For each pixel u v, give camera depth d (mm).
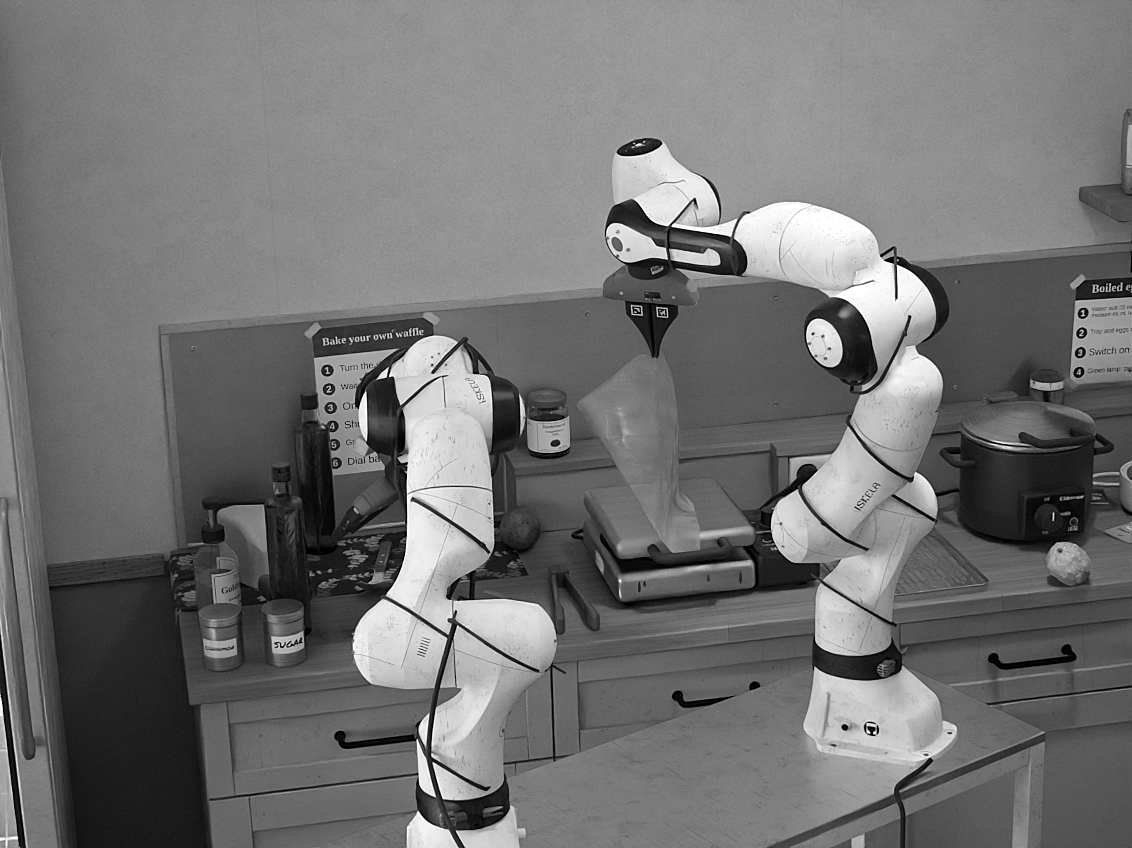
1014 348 4289
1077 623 3847
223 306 3963
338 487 4105
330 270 3981
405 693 3637
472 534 2948
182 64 3820
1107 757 3952
